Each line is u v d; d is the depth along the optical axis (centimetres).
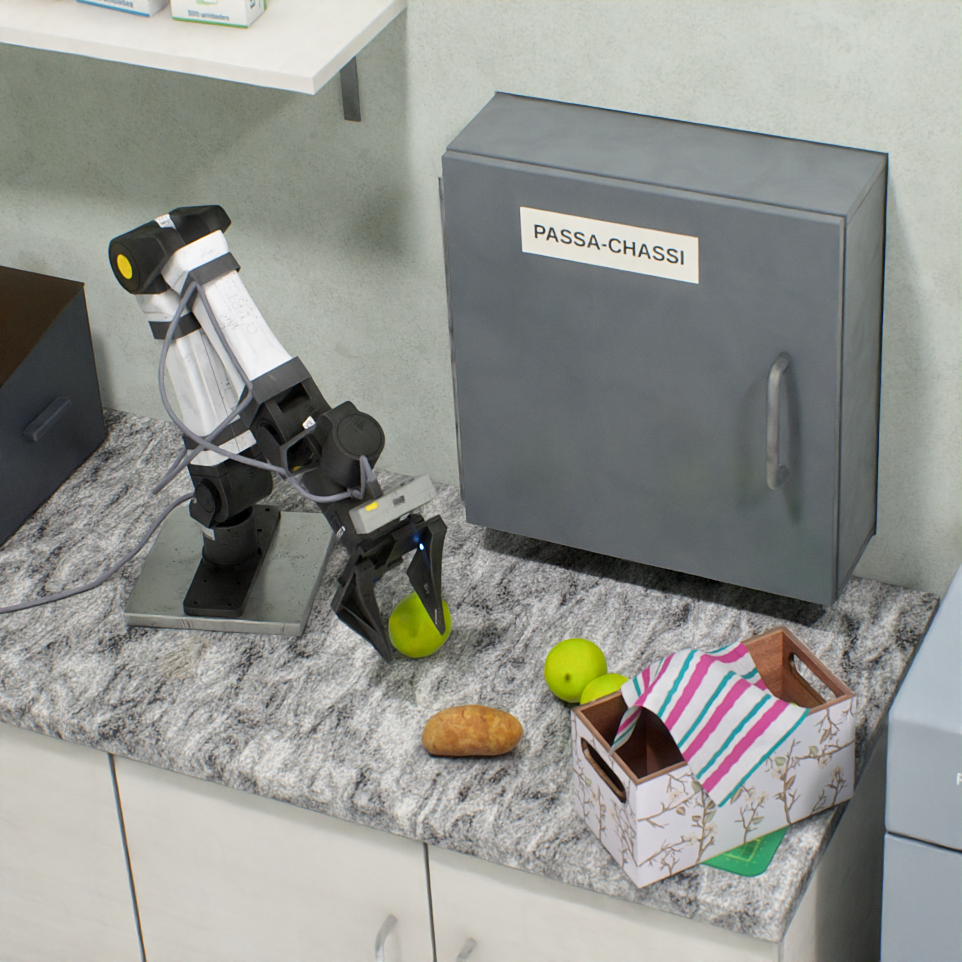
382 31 285.3
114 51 274.3
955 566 287.9
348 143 295.0
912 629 284.6
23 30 278.3
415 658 285.5
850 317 264.4
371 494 264.5
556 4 274.0
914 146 264.1
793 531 276.6
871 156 265.8
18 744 288.0
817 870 261.3
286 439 272.8
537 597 293.3
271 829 276.7
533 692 279.5
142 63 273.5
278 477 316.0
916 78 260.2
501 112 278.9
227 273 276.4
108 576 299.6
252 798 275.5
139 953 297.6
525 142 272.9
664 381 274.1
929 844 245.2
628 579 295.0
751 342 266.8
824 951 270.5
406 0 281.9
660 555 286.2
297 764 272.2
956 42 256.4
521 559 299.3
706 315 267.5
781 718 252.0
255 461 270.7
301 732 276.4
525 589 294.6
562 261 272.0
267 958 287.9
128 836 287.8
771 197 260.0
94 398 320.3
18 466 307.3
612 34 272.8
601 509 286.6
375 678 283.1
